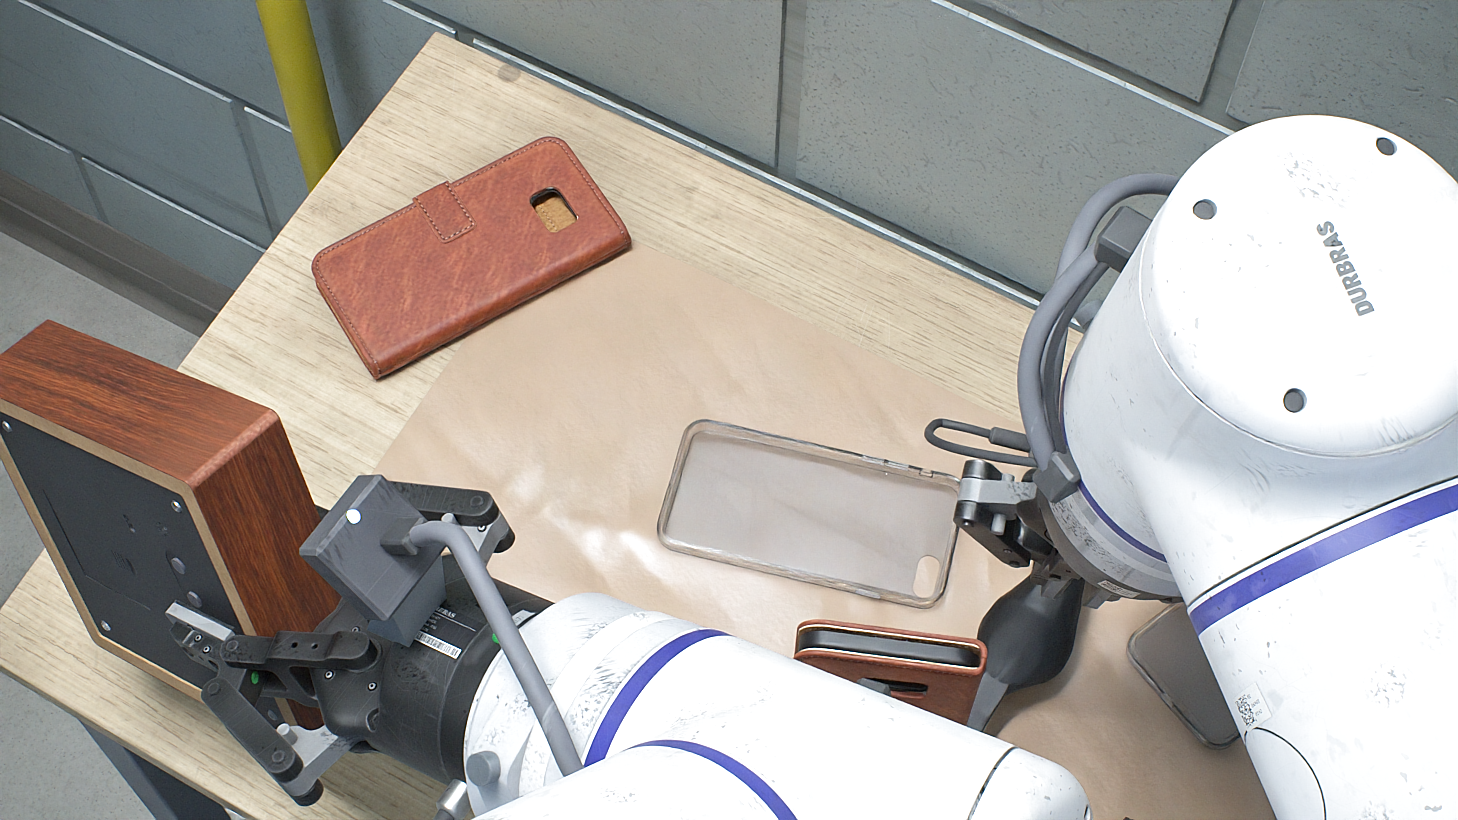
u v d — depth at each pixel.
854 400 1.089
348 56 1.294
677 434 1.079
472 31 1.202
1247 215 0.572
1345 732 0.581
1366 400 0.559
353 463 1.070
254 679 0.812
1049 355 0.669
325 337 1.102
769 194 1.144
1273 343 0.562
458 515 0.821
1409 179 0.577
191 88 1.443
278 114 1.409
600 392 1.089
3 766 1.637
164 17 1.376
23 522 1.730
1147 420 0.611
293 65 1.213
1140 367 0.599
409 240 1.109
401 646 0.754
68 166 1.678
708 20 1.073
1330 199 0.574
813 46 1.046
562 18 1.139
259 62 1.360
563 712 0.702
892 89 1.043
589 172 1.149
